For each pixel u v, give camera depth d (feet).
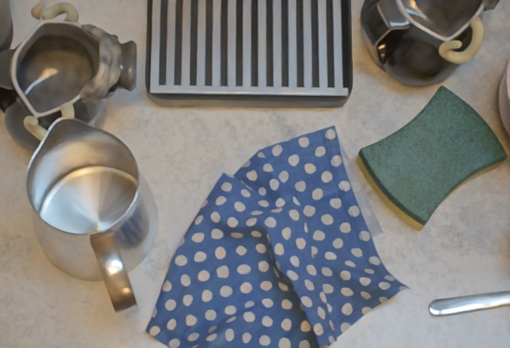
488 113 2.867
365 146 2.739
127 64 2.541
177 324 2.677
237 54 2.875
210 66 2.863
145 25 2.903
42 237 2.554
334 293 2.715
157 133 2.823
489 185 2.814
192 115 2.839
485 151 2.743
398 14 2.659
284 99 2.789
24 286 2.706
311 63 2.810
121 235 2.481
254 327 2.662
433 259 2.757
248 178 2.757
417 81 2.795
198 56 2.805
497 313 2.725
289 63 2.807
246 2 2.849
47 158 2.515
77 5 2.912
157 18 2.829
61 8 2.640
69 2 2.914
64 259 2.578
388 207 2.784
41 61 2.831
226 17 2.902
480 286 2.742
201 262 2.695
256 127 2.836
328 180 2.796
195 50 2.874
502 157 2.742
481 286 2.742
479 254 2.764
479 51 2.913
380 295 2.654
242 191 2.717
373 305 2.691
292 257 2.639
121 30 2.897
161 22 2.892
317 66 2.873
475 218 2.789
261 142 2.826
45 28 2.644
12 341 2.669
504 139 2.849
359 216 2.773
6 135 2.809
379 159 2.729
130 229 2.497
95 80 2.511
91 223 2.744
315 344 2.685
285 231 2.648
